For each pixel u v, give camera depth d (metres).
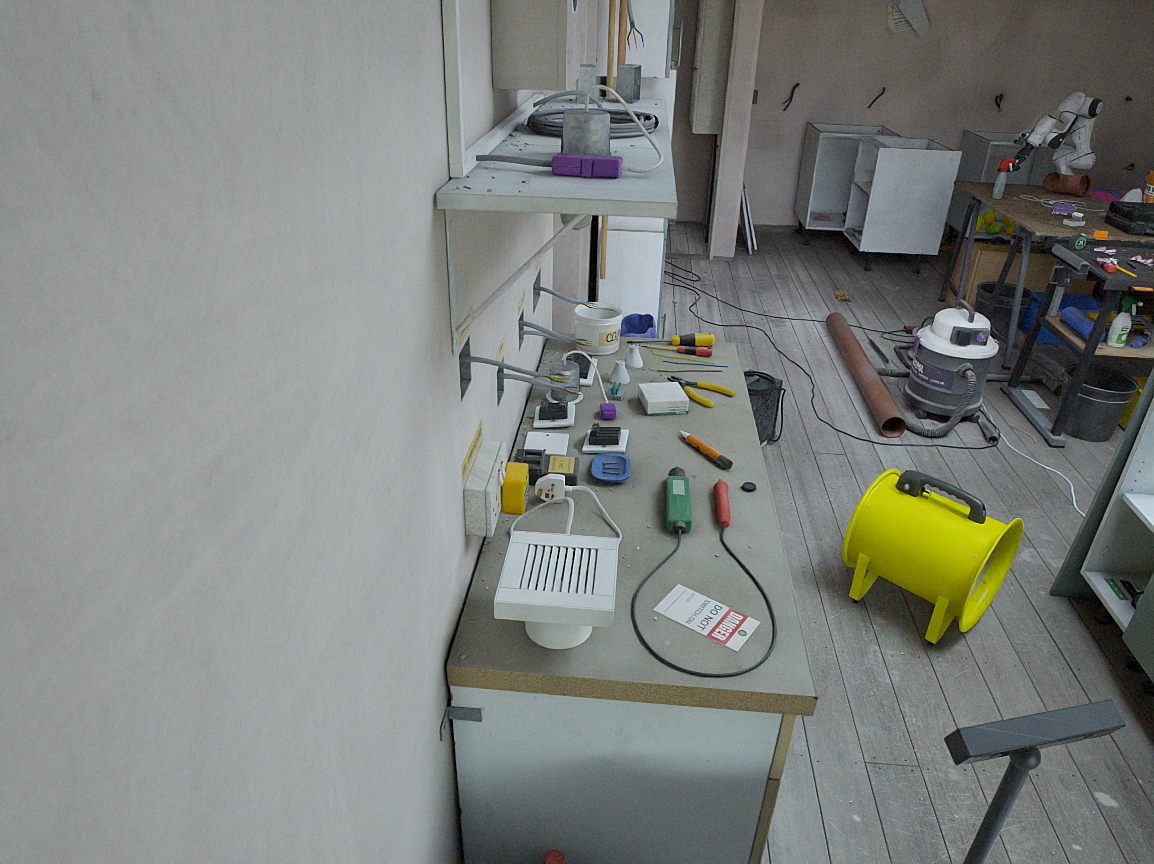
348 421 0.653
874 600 2.565
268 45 0.471
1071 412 3.534
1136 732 2.101
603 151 1.062
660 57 3.347
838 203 6.508
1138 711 2.165
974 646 2.386
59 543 0.321
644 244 3.641
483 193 0.870
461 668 1.071
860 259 5.968
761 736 1.088
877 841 1.819
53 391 0.312
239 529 0.476
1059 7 5.721
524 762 1.160
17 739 0.302
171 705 0.411
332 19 0.563
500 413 1.433
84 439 0.332
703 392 1.828
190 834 0.436
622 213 0.862
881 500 2.422
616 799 1.182
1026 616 2.506
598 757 1.140
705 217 6.724
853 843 1.814
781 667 1.081
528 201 0.865
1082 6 5.702
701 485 1.481
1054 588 2.578
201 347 0.421
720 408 1.759
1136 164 6.186
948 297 5.133
